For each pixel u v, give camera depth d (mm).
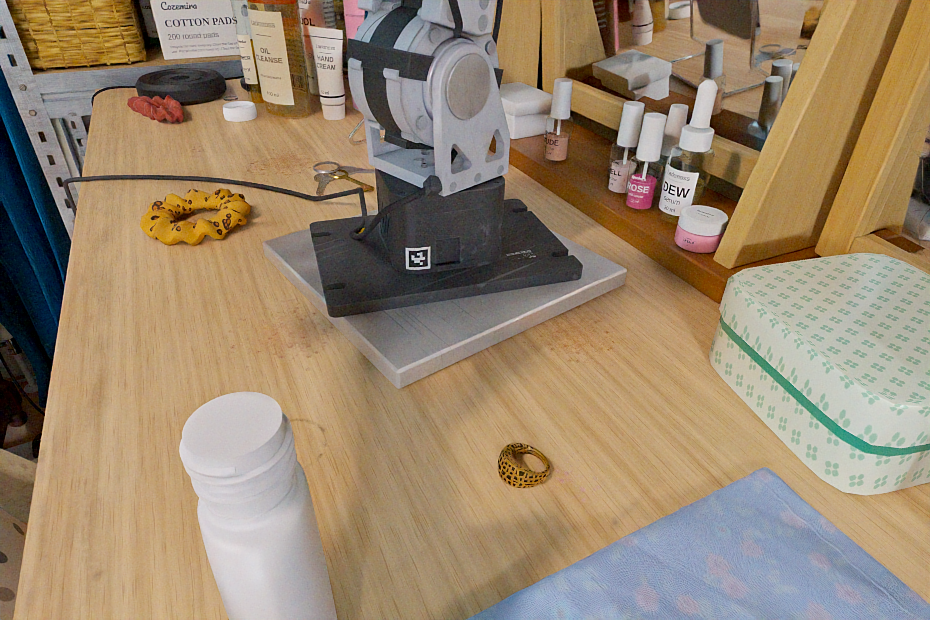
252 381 351
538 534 267
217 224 494
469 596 243
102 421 322
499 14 424
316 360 368
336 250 436
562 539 265
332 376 356
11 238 1226
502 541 264
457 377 356
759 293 325
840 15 352
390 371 344
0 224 1198
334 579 248
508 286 408
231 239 500
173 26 988
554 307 402
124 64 976
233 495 132
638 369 364
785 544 259
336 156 670
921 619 235
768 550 257
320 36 741
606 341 388
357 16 747
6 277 1321
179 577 248
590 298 425
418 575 250
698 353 378
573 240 506
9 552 338
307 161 656
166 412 329
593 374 360
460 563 255
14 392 1317
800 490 289
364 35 352
